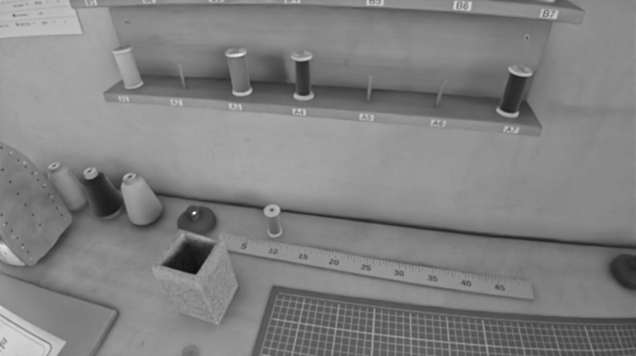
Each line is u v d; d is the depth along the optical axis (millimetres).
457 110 396
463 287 488
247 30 427
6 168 444
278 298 482
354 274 515
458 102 411
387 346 425
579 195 499
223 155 580
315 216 612
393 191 560
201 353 421
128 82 449
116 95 446
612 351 393
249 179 604
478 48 389
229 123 536
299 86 411
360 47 415
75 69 525
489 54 391
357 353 419
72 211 619
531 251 540
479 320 448
